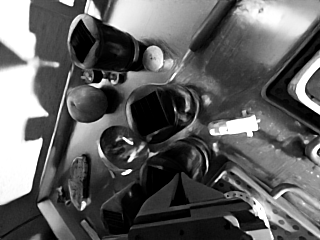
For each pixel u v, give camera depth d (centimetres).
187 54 24.9
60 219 58.8
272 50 21.2
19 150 46.9
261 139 23.4
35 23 31.6
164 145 32.0
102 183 43.9
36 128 46.6
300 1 19.2
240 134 24.7
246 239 6.6
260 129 23.3
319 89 17.2
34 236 88.7
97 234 48.9
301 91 13.5
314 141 18.6
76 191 48.7
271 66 21.5
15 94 36.8
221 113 25.6
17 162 49.1
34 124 45.3
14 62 32.9
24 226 74.6
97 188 45.4
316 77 17.6
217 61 24.8
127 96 34.8
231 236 6.9
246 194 24.7
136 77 32.8
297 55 19.4
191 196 9.8
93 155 44.0
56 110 48.0
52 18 33.2
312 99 19.3
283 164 22.5
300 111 20.3
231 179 25.8
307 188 21.6
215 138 26.7
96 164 44.0
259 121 22.0
